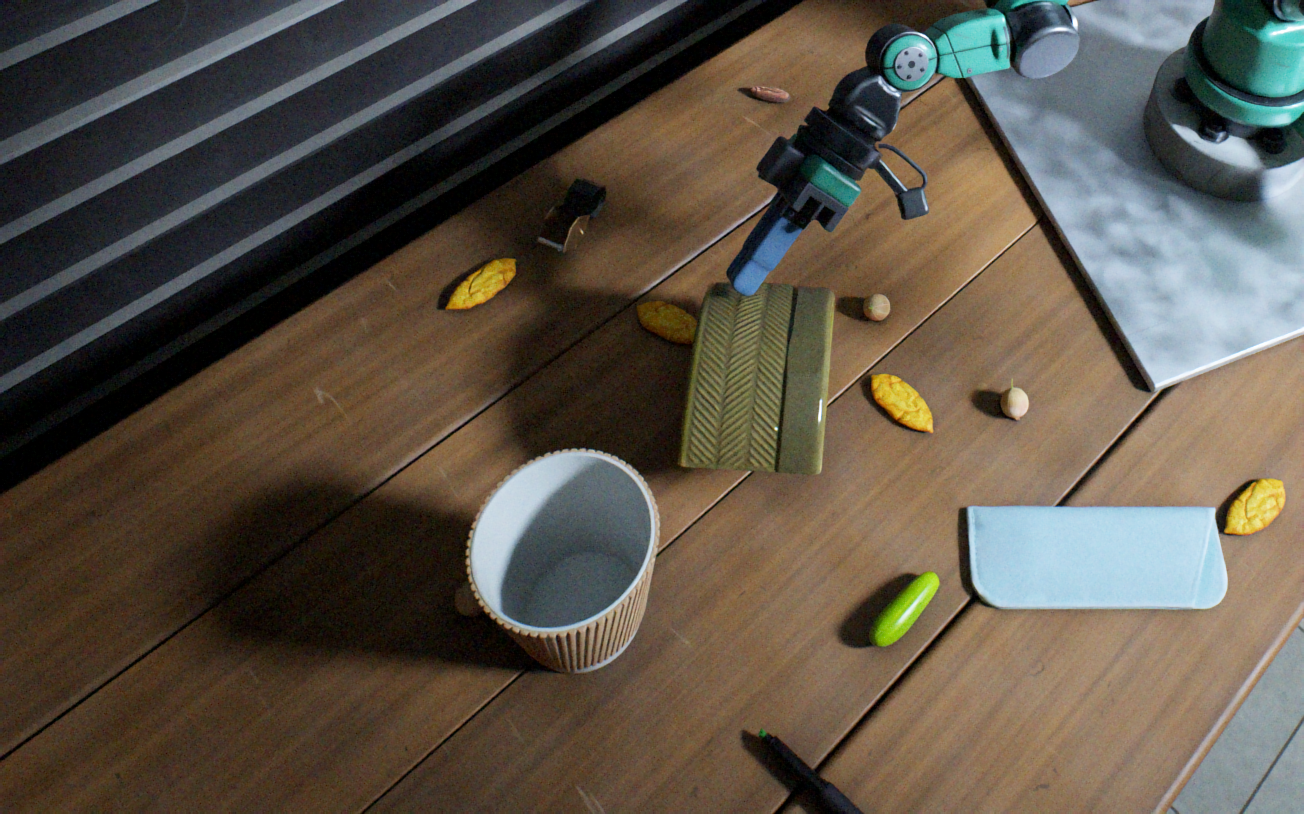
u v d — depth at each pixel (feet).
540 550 2.476
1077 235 3.214
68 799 2.188
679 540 2.605
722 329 2.627
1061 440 2.843
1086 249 3.185
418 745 2.295
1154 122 3.404
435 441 2.716
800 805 2.281
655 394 2.833
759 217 3.209
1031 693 2.452
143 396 3.228
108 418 3.181
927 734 2.384
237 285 3.259
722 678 2.423
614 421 2.778
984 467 2.780
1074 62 3.662
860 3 3.814
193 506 2.566
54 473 2.589
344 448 2.681
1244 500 2.754
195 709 2.304
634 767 2.301
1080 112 3.522
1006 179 3.371
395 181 3.487
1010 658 2.495
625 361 2.885
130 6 2.569
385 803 2.227
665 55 4.056
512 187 3.209
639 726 2.350
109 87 2.667
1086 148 3.428
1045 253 3.210
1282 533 2.731
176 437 2.665
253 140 3.038
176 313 3.159
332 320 2.894
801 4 3.789
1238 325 3.062
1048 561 2.609
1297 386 2.996
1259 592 2.634
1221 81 3.200
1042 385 2.938
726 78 3.544
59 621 2.390
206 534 2.529
